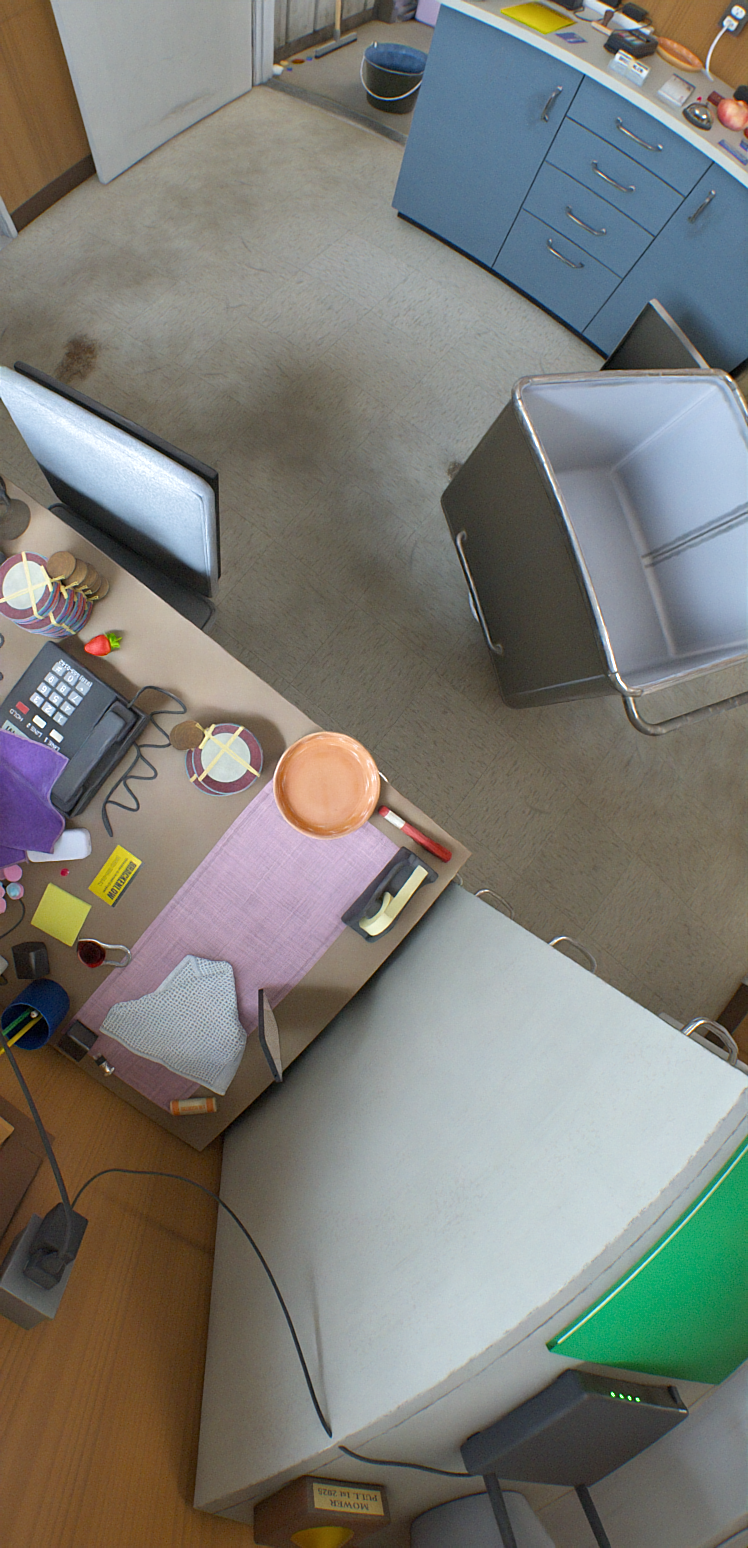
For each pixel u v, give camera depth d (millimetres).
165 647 857
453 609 1606
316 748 843
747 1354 244
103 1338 407
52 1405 304
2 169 1377
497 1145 422
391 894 821
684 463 1173
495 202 1309
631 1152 306
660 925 1571
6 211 1532
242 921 841
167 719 853
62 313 1645
